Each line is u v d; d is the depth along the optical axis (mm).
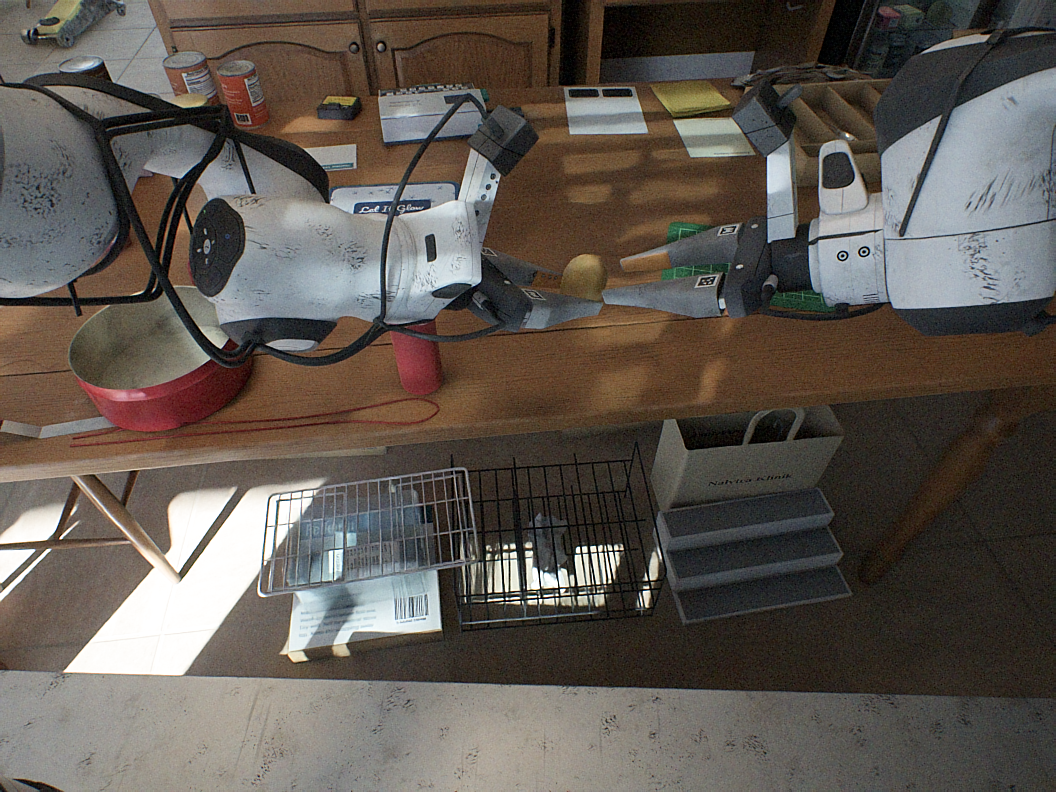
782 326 875
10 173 312
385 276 490
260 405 784
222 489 1607
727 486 1441
